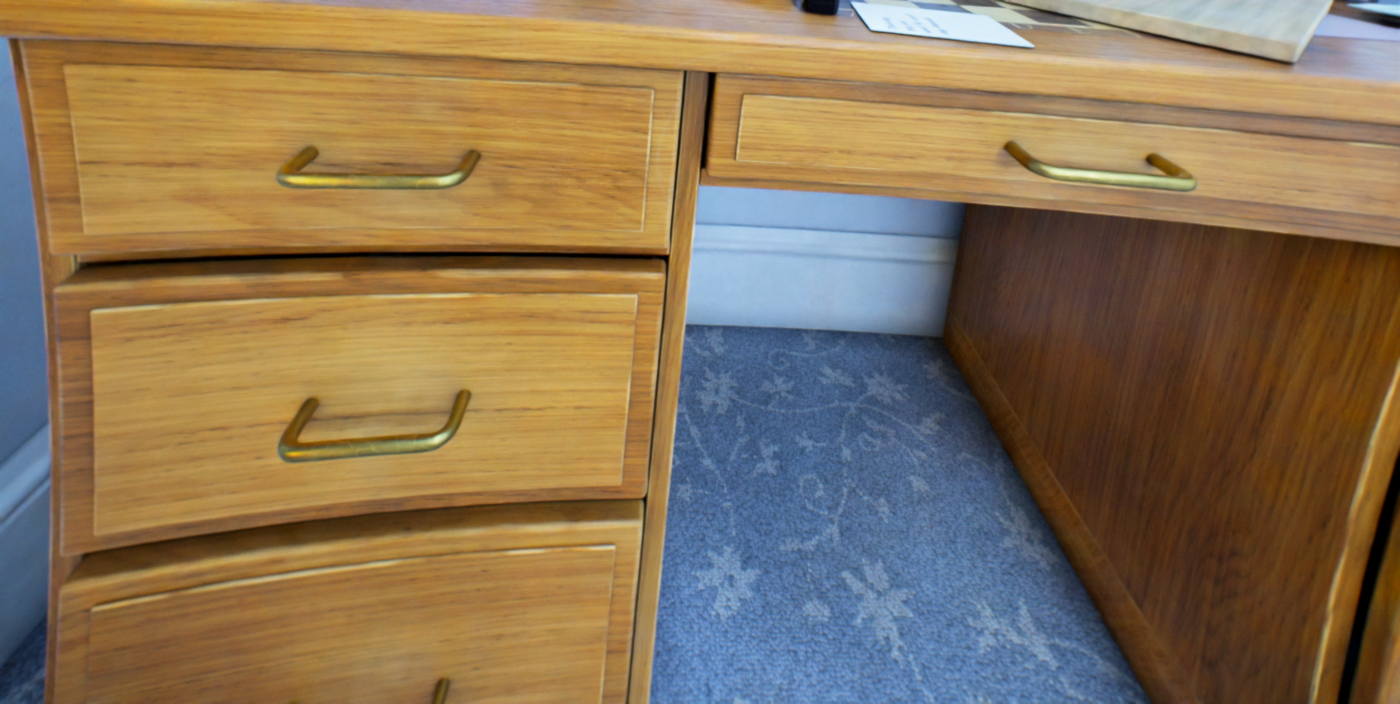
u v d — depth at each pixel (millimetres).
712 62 399
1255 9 552
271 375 450
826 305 1143
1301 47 445
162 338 436
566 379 470
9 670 721
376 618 505
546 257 465
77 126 398
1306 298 584
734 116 429
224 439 459
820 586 788
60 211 413
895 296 1147
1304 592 601
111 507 463
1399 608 563
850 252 1119
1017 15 522
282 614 497
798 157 437
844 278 1131
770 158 436
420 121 411
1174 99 426
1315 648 598
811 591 783
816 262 1119
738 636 739
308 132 408
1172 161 455
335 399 459
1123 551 775
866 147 438
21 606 726
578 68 412
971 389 1070
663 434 514
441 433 435
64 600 480
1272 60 457
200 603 488
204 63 395
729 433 946
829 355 1101
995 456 970
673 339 493
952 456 959
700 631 739
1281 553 615
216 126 403
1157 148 452
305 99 402
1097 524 810
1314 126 456
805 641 742
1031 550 861
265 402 455
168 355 440
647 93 417
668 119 426
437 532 498
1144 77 421
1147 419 735
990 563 839
